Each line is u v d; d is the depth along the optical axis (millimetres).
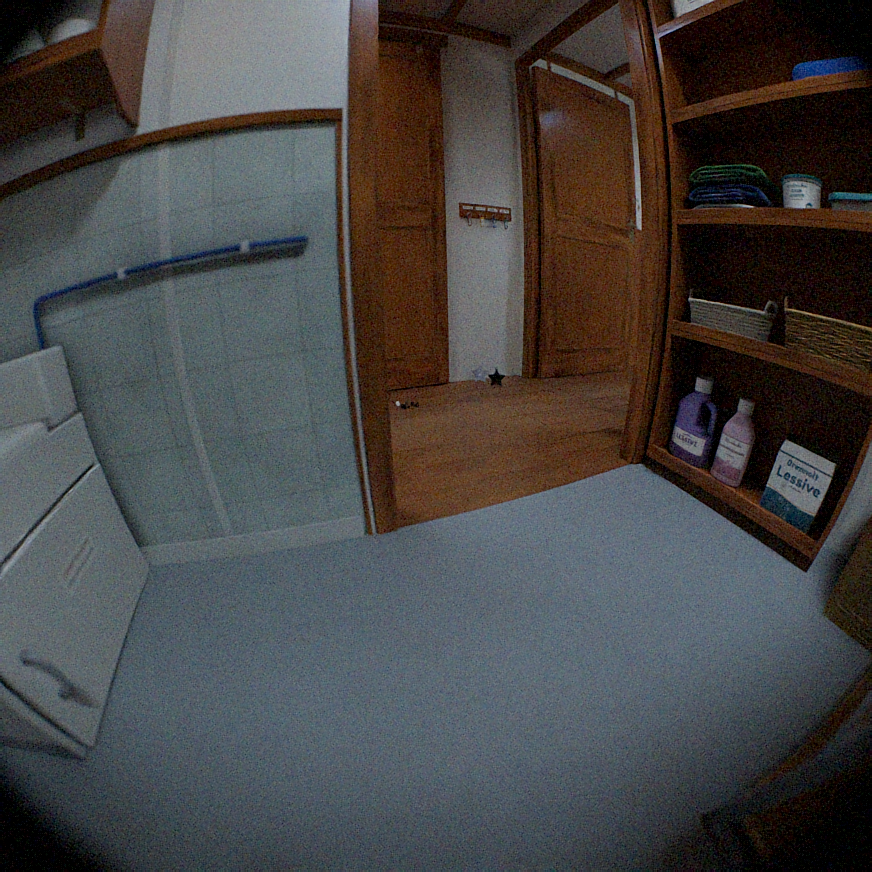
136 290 471
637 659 458
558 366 2063
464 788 303
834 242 416
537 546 769
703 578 592
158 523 635
